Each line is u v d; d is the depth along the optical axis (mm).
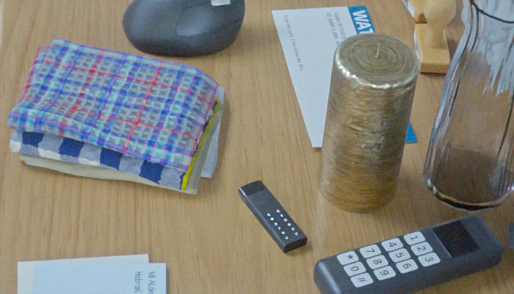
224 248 1081
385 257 1049
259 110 1211
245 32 1295
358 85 1029
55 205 1105
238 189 1121
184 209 1111
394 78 1030
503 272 1082
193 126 1143
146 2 1251
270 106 1216
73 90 1161
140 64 1195
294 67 1257
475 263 1062
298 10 1324
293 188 1138
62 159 1126
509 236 1091
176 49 1251
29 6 1303
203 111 1165
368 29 1309
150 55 1259
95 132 1112
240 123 1196
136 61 1198
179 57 1260
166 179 1113
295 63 1262
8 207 1099
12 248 1066
